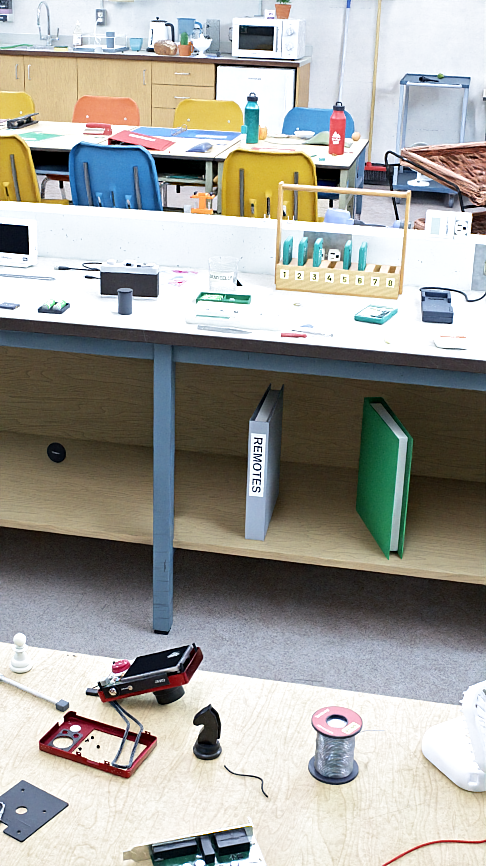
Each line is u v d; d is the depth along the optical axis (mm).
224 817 1104
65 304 2598
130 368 3154
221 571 3076
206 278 2888
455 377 2418
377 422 2688
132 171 4747
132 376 3161
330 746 1145
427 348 2410
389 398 3042
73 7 8706
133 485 2985
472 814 1118
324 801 1130
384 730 1219
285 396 3096
